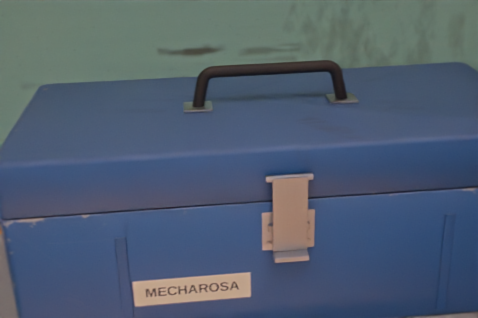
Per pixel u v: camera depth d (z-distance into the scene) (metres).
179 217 0.472
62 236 0.468
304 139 0.470
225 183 0.464
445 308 0.529
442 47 0.738
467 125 0.486
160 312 0.503
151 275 0.489
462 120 0.496
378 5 0.711
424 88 0.570
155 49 0.706
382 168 0.472
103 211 0.463
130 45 0.702
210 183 0.463
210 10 0.695
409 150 0.468
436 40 0.734
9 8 0.675
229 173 0.461
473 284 0.522
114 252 0.478
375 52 0.732
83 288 0.487
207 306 0.505
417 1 0.714
